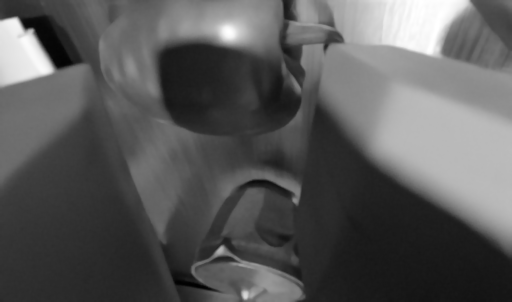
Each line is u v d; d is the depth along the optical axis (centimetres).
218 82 9.1
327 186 5.7
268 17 8.3
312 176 6.8
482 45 13.2
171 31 8.7
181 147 23.9
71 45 17.8
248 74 8.8
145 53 9.4
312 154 6.7
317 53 15.4
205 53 8.7
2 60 15.9
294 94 10.8
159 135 23.2
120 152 5.5
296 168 23.3
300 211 8.3
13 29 14.1
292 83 10.9
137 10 10.0
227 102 9.6
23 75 16.6
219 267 20.0
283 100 10.3
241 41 8.3
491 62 13.7
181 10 8.5
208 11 8.2
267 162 23.3
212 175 26.2
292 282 19.6
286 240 20.5
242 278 20.5
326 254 5.9
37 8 16.0
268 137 21.1
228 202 24.8
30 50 14.5
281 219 21.9
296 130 20.1
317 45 15.1
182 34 8.5
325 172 5.8
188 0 8.5
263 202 22.2
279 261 19.3
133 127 23.0
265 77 9.1
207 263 20.2
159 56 9.2
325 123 5.7
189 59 8.9
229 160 24.0
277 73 9.3
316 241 6.6
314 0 13.4
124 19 10.2
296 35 11.2
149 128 22.7
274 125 10.9
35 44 14.5
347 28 14.1
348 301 5.4
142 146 24.7
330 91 5.3
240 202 22.7
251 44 8.4
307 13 13.9
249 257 18.9
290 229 21.6
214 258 20.0
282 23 8.9
